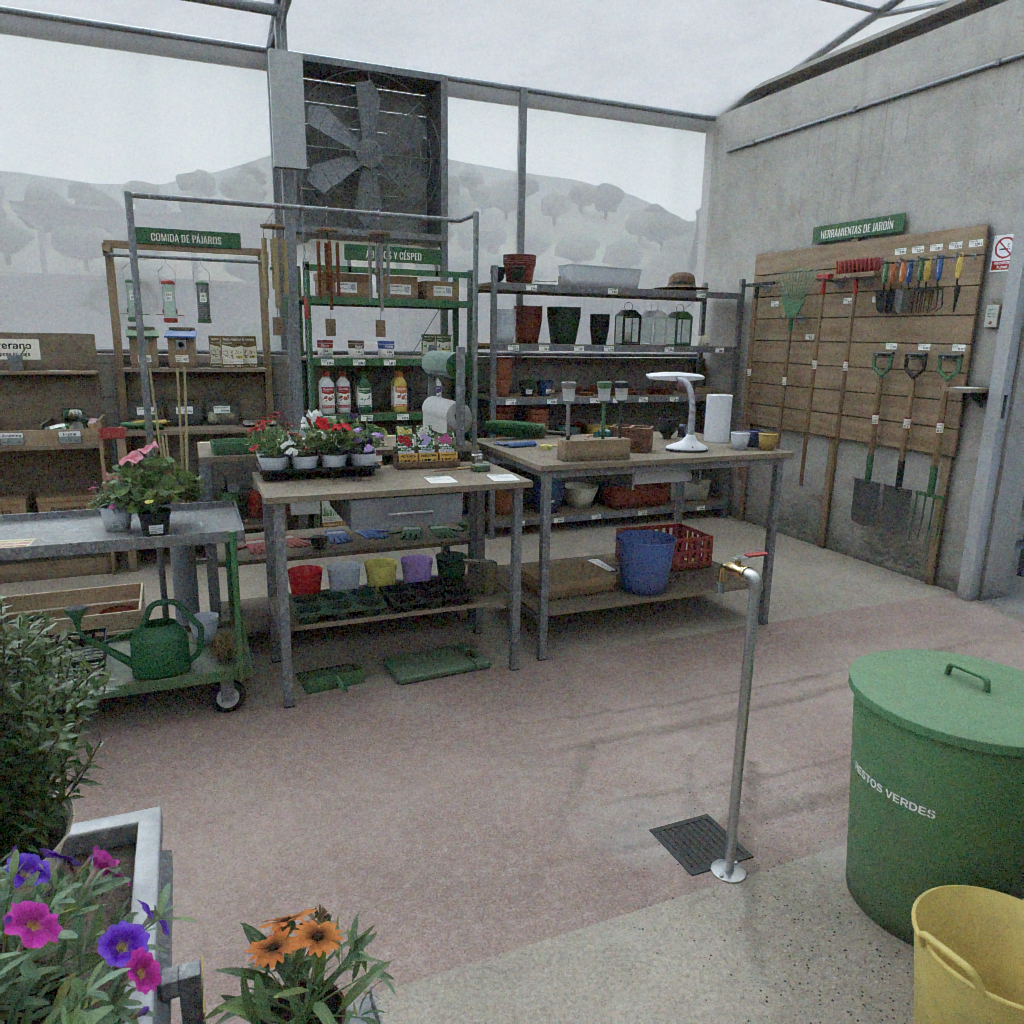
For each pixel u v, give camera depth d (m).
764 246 5.404
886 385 4.495
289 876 1.930
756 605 1.797
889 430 4.498
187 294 4.659
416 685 2.992
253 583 4.169
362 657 3.242
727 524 5.692
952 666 1.781
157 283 4.583
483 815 2.189
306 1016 0.838
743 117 5.506
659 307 5.960
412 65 4.839
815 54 4.952
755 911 1.840
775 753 2.546
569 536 5.269
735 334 5.612
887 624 3.729
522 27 4.496
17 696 0.839
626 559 3.469
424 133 4.909
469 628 3.584
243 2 4.001
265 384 4.798
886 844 1.742
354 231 4.797
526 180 5.329
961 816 1.610
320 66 4.575
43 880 0.680
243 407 4.809
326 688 2.933
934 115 4.140
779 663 3.256
